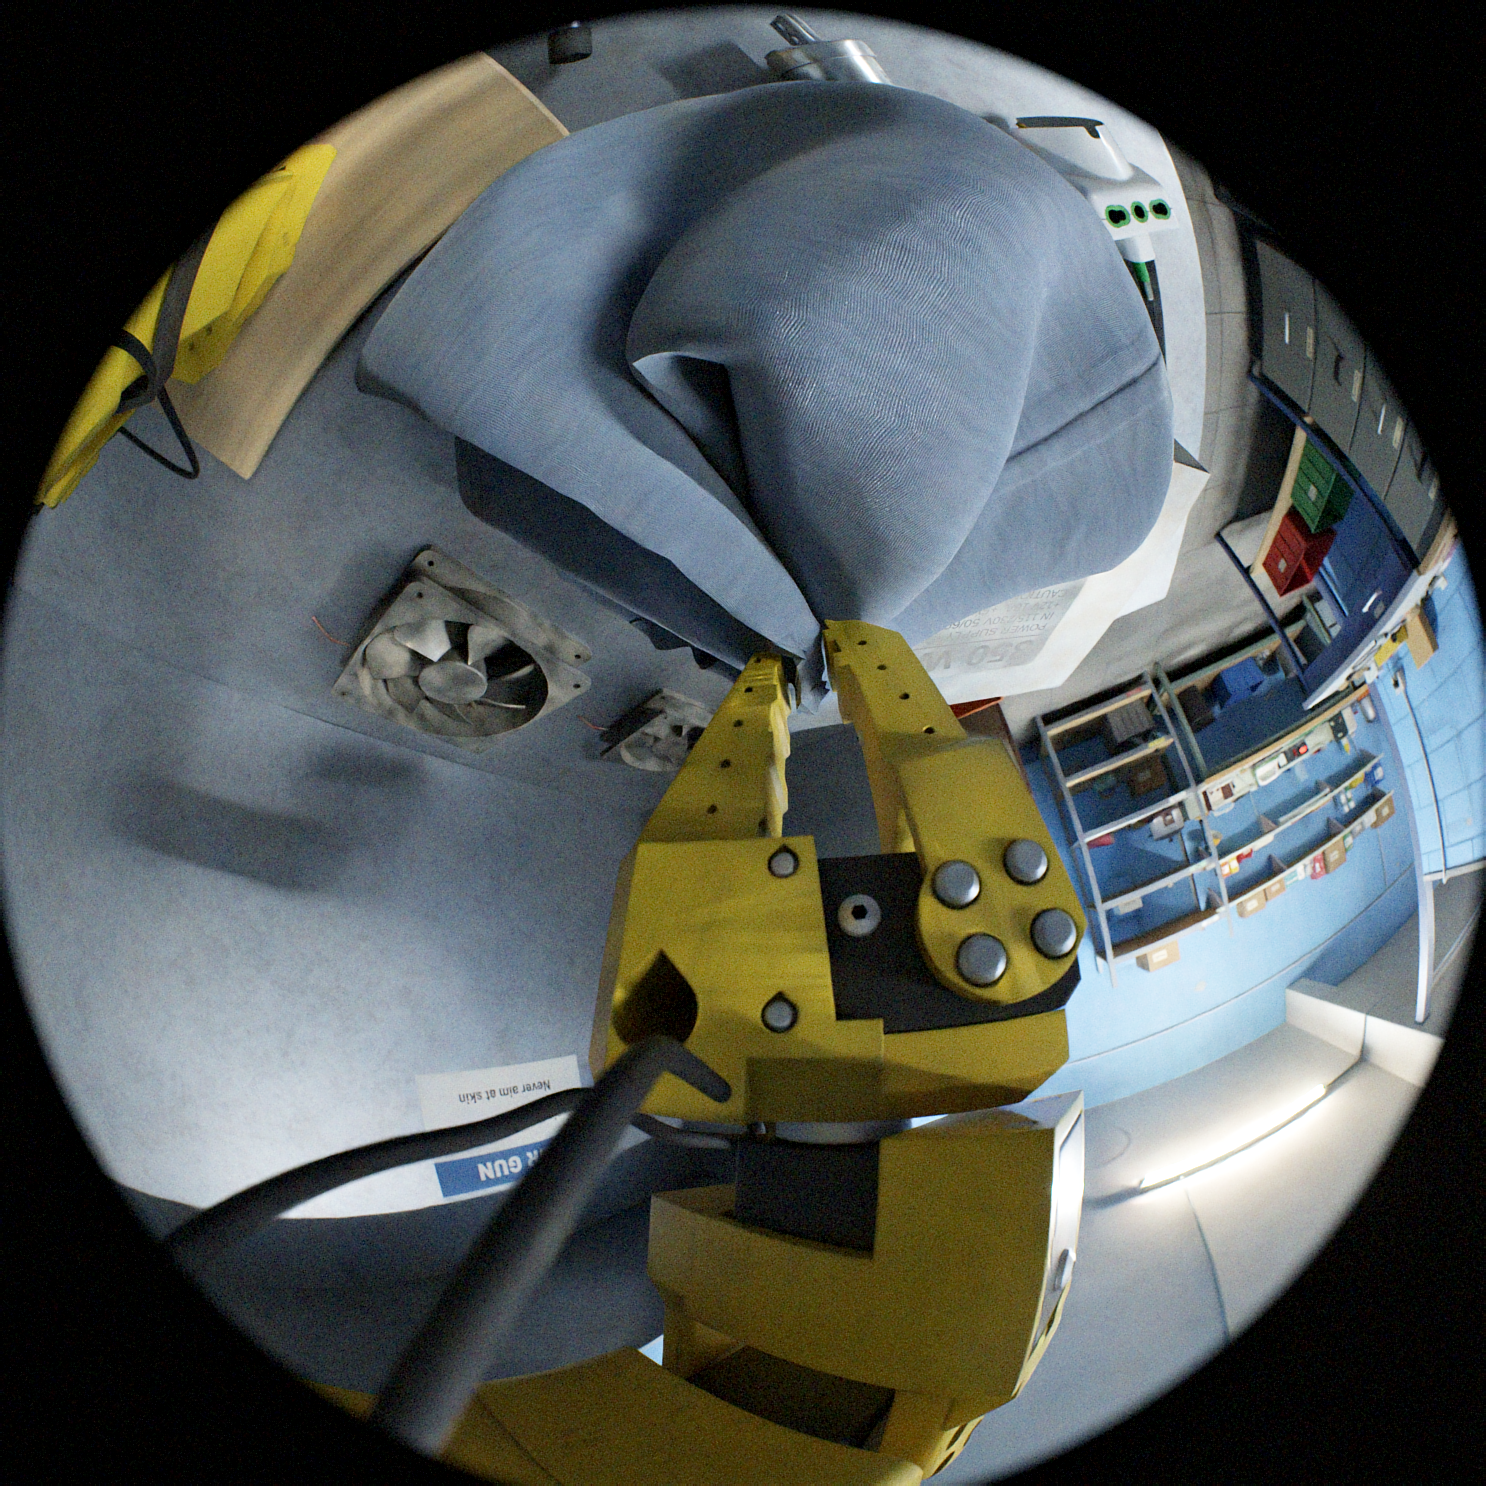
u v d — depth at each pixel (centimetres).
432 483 14.0
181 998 10.0
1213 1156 79.4
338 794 25.2
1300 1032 102.9
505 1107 26.6
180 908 12.1
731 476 9.1
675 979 6.8
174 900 11.8
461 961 29.5
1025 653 17.0
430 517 15.4
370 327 7.0
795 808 42.6
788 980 5.3
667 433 7.5
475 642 20.7
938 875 5.2
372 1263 10.4
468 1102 24.4
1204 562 129.2
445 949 28.8
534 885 38.1
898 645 9.5
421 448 12.4
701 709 33.8
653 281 5.0
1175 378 9.9
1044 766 304.4
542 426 6.4
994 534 9.9
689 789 8.3
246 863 17.6
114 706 9.0
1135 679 235.6
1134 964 228.6
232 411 5.7
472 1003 28.8
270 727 21.3
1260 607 158.8
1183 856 225.0
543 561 19.6
